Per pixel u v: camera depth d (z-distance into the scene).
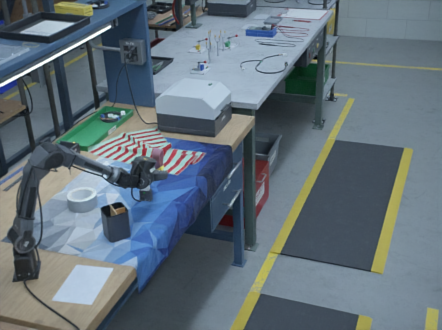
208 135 2.945
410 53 6.517
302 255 3.536
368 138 4.834
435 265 3.446
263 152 4.516
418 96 5.519
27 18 2.646
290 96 4.984
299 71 5.487
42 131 5.140
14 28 2.579
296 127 5.056
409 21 6.842
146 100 3.285
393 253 3.548
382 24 6.948
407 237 3.679
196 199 2.525
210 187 2.662
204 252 3.606
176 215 2.367
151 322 3.116
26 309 1.935
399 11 6.832
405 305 3.172
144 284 2.171
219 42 4.075
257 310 3.149
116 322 3.127
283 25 4.360
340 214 3.893
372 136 4.862
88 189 2.456
